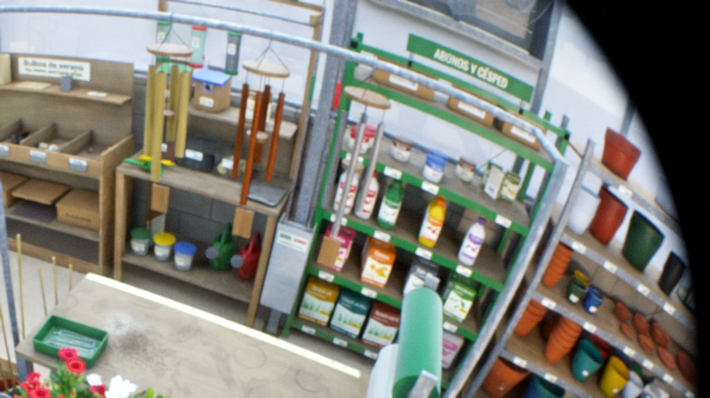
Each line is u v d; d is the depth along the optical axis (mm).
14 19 2865
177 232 3365
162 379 1571
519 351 2143
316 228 2432
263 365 1617
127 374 1583
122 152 2820
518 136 1613
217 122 2687
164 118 1118
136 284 3276
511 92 1442
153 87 1088
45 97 2937
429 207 2150
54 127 3056
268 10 2181
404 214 2396
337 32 1711
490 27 1669
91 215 3055
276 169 2708
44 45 2928
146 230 3075
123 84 2655
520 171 1975
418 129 2209
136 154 2815
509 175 1876
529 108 1739
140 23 2563
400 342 1175
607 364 1896
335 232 1071
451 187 1948
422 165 2087
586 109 1509
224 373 1591
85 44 2810
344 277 2535
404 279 2561
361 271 2583
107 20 2632
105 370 1593
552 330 2049
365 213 2290
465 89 1639
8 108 3112
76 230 3120
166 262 3070
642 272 1507
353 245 2759
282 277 2560
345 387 1558
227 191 2531
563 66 1455
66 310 1778
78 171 2778
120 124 2849
